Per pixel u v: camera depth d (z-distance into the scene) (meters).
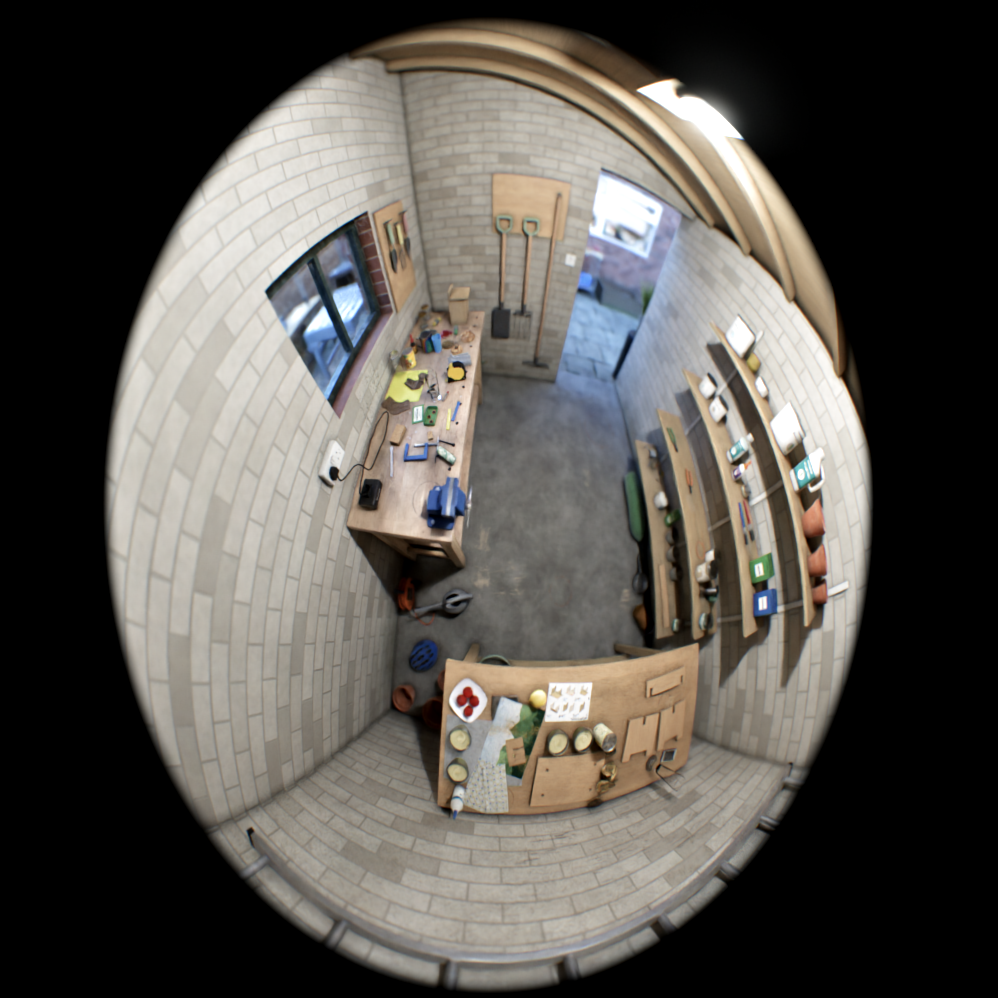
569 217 1.009
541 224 1.097
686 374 0.962
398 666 1.513
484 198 0.981
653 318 1.491
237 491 0.361
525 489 1.996
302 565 0.665
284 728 0.413
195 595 0.189
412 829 0.425
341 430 0.879
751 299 0.387
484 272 1.509
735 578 0.734
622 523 1.879
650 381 1.707
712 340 0.832
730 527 0.819
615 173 0.612
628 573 1.727
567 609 1.656
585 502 1.951
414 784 0.684
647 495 1.513
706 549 0.974
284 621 0.540
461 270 1.499
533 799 0.576
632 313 3.177
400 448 1.109
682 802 0.317
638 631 1.553
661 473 1.429
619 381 2.356
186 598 0.157
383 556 1.404
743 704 0.426
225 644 0.265
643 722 0.662
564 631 1.601
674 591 1.257
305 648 0.633
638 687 0.728
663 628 1.179
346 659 0.920
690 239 0.694
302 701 0.551
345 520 0.969
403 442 1.121
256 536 0.441
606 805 0.522
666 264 1.086
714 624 0.816
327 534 0.830
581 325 2.939
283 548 0.565
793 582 0.300
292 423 0.572
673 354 1.305
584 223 1.015
